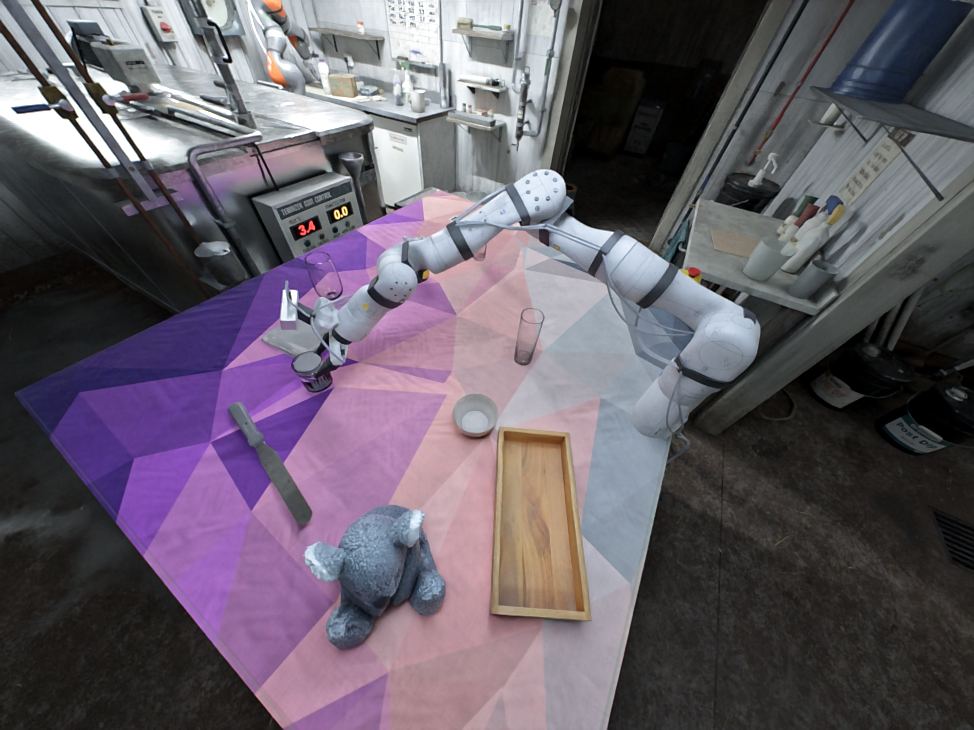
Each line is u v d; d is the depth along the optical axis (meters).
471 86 2.535
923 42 1.040
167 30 2.133
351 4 2.711
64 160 0.898
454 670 0.438
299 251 1.266
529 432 0.641
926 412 1.668
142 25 2.083
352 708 0.407
